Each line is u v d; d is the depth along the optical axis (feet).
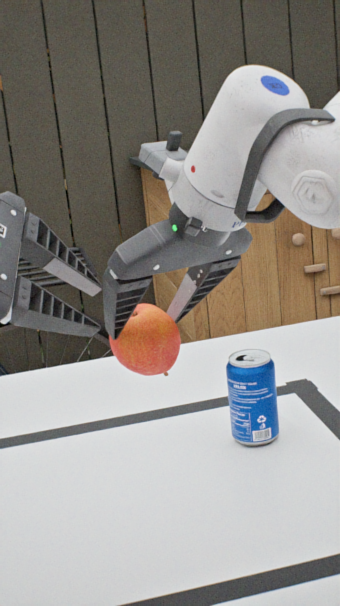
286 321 8.118
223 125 2.430
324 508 3.466
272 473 3.758
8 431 4.381
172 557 3.260
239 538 3.333
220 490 3.671
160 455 4.004
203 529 3.414
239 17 9.068
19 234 2.846
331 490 3.584
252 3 9.056
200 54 9.092
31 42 8.704
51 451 4.140
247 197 2.481
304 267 7.982
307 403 4.348
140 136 9.199
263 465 3.829
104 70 8.932
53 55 8.784
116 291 2.749
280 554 3.211
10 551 3.394
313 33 9.278
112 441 4.177
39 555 3.351
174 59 9.050
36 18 8.649
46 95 8.880
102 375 4.928
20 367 9.623
